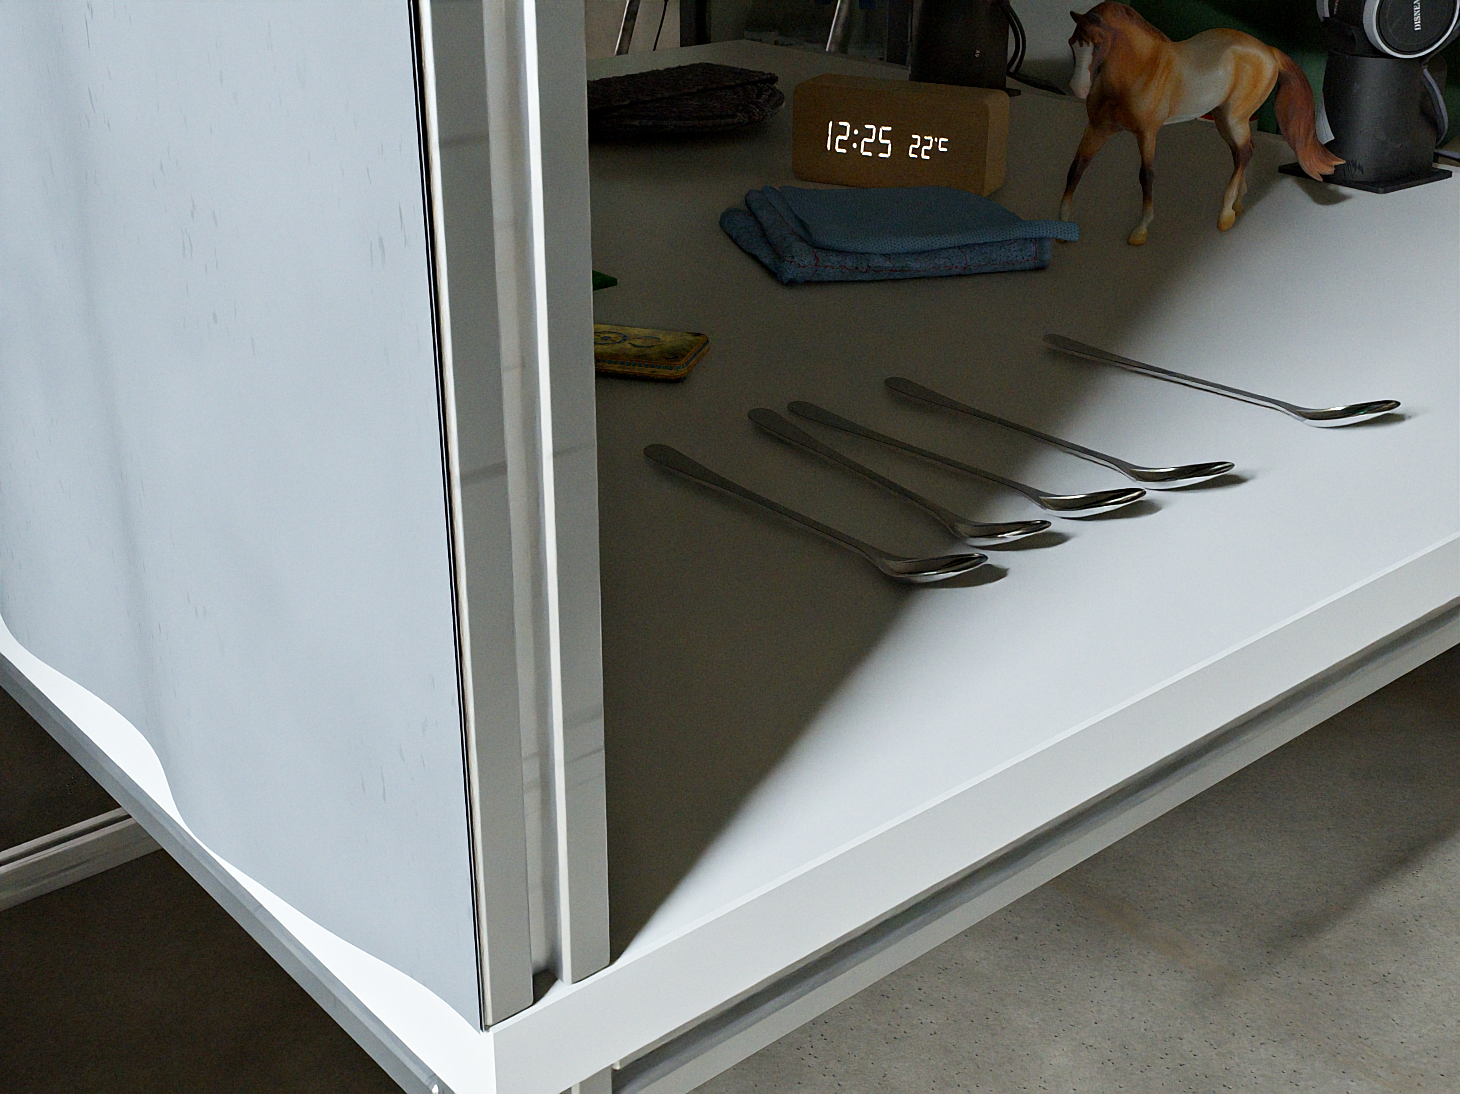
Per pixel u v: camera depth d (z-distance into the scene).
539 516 0.412
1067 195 1.132
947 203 1.157
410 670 0.424
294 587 0.445
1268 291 1.052
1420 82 1.273
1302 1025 1.742
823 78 1.285
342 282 0.394
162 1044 1.705
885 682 0.618
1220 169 1.342
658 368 0.893
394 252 0.375
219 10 0.390
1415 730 2.256
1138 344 0.960
